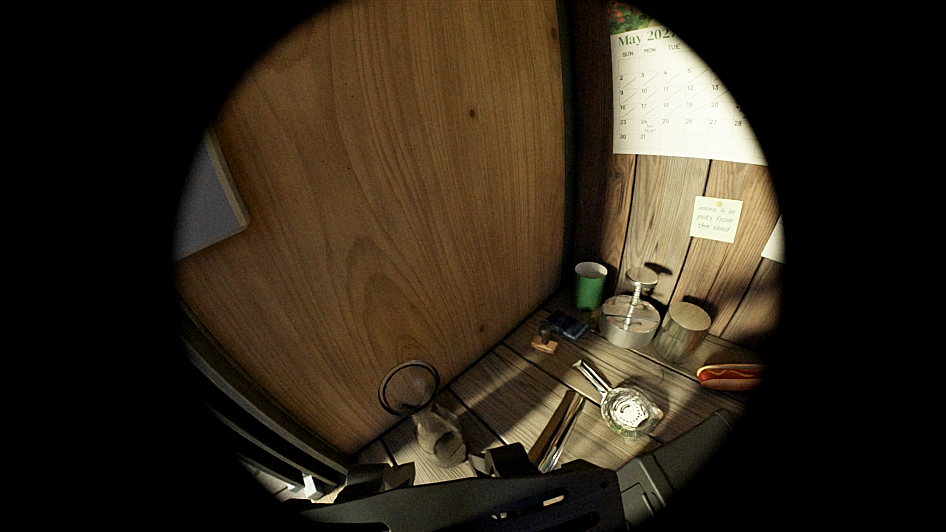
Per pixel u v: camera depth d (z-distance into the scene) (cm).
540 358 42.6
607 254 50.8
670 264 40.6
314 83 15.2
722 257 32.6
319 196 18.8
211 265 14.1
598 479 7.5
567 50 34.1
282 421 19.5
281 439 21.2
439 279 31.6
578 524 7.5
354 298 24.1
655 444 25.4
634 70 30.0
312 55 14.1
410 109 21.6
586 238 53.2
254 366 18.2
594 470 7.7
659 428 27.1
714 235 32.4
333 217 20.3
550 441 18.6
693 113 27.1
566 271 59.5
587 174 46.0
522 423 32.4
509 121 31.0
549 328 40.9
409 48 19.0
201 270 13.6
